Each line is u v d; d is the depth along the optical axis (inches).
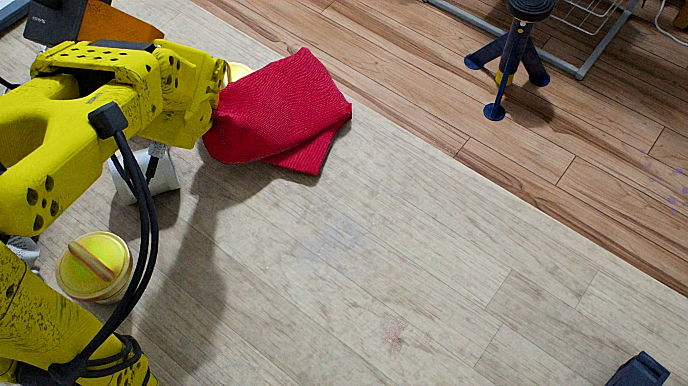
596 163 60.76
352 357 16.81
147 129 15.34
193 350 16.93
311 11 72.26
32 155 8.27
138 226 18.97
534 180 59.75
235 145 18.93
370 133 20.81
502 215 19.12
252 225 18.97
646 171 60.23
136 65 11.13
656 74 66.84
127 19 14.81
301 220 19.06
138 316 17.45
